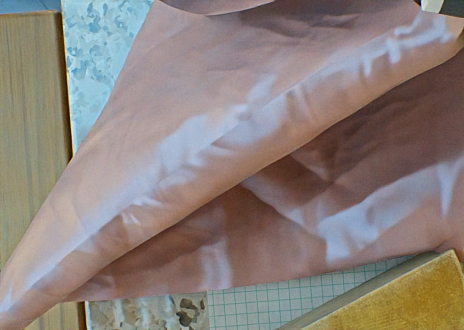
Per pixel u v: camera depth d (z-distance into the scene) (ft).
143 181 1.326
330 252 1.560
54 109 2.646
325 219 1.563
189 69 1.401
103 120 1.463
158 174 1.317
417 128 1.533
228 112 1.277
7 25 2.646
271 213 1.598
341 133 1.587
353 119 1.585
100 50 1.629
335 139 1.589
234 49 1.380
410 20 1.186
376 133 1.561
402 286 1.529
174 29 1.489
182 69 1.412
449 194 1.501
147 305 1.629
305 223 1.575
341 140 1.584
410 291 1.529
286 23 1.369
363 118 1.578
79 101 1.629
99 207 1.356
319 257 1.567
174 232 1.617
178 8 1.441
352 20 1.281
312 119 1.248
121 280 1.615
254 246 1.597
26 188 2.646
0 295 1.449
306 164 1.597
